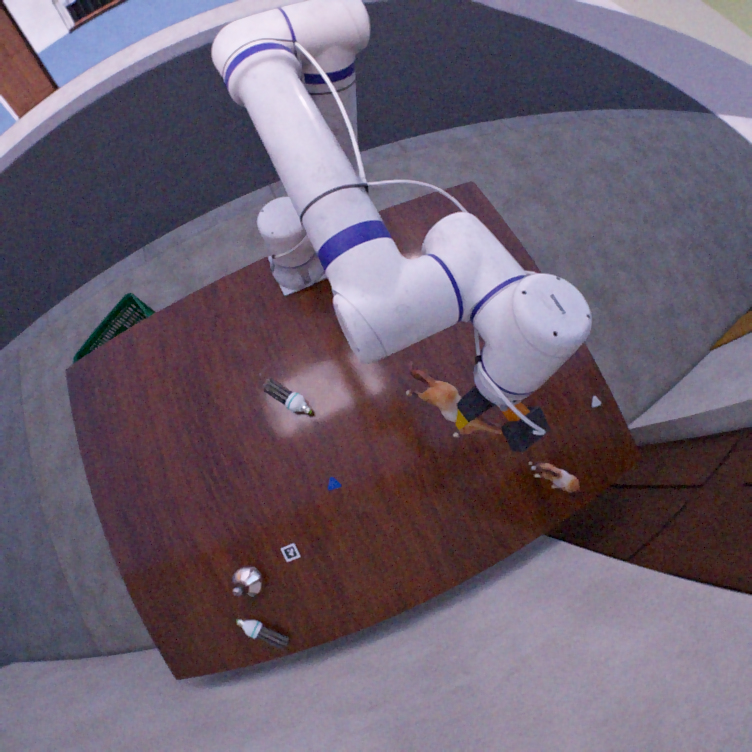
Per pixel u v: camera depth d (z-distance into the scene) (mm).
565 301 360
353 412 1122
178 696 828
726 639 259
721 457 915
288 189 442
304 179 417
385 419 1117
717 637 278
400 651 831
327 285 1233
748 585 374
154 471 1063
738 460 818
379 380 1148
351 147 767
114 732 546
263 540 1017
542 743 307
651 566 725
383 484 1066
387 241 427
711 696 192
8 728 410
